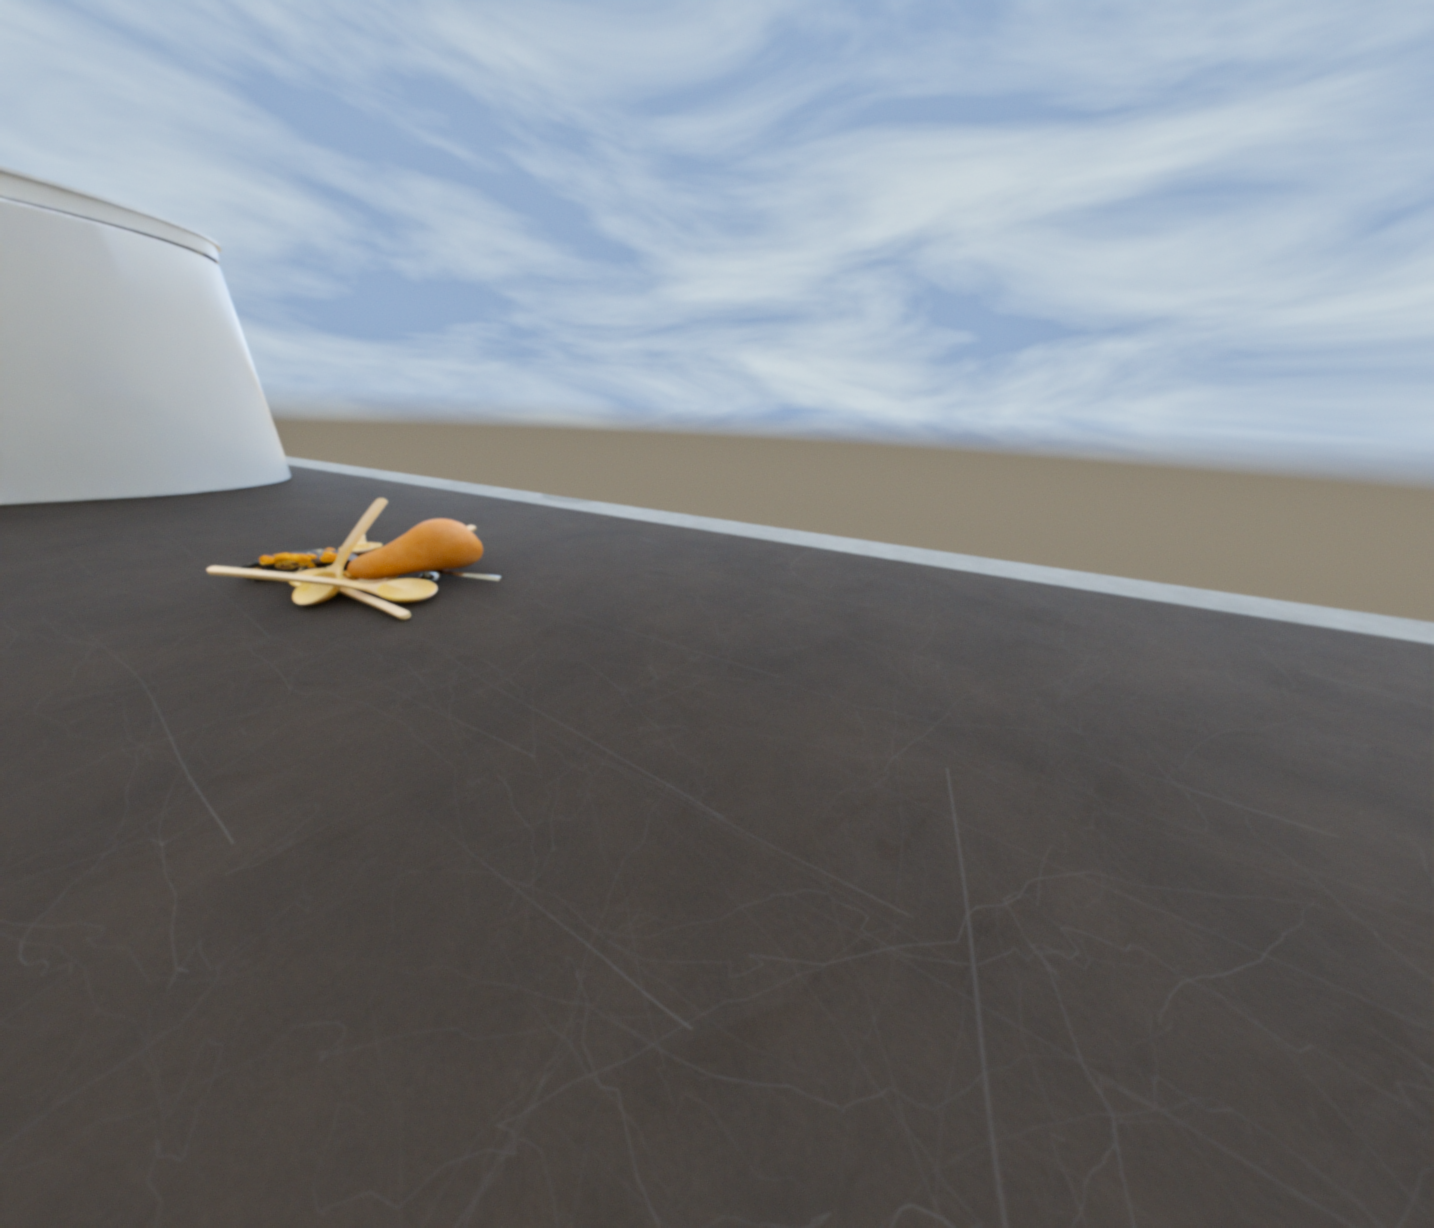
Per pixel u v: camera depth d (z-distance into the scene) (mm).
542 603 373
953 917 149
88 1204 89
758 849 170
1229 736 249
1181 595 622
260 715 226
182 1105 102
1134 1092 112
